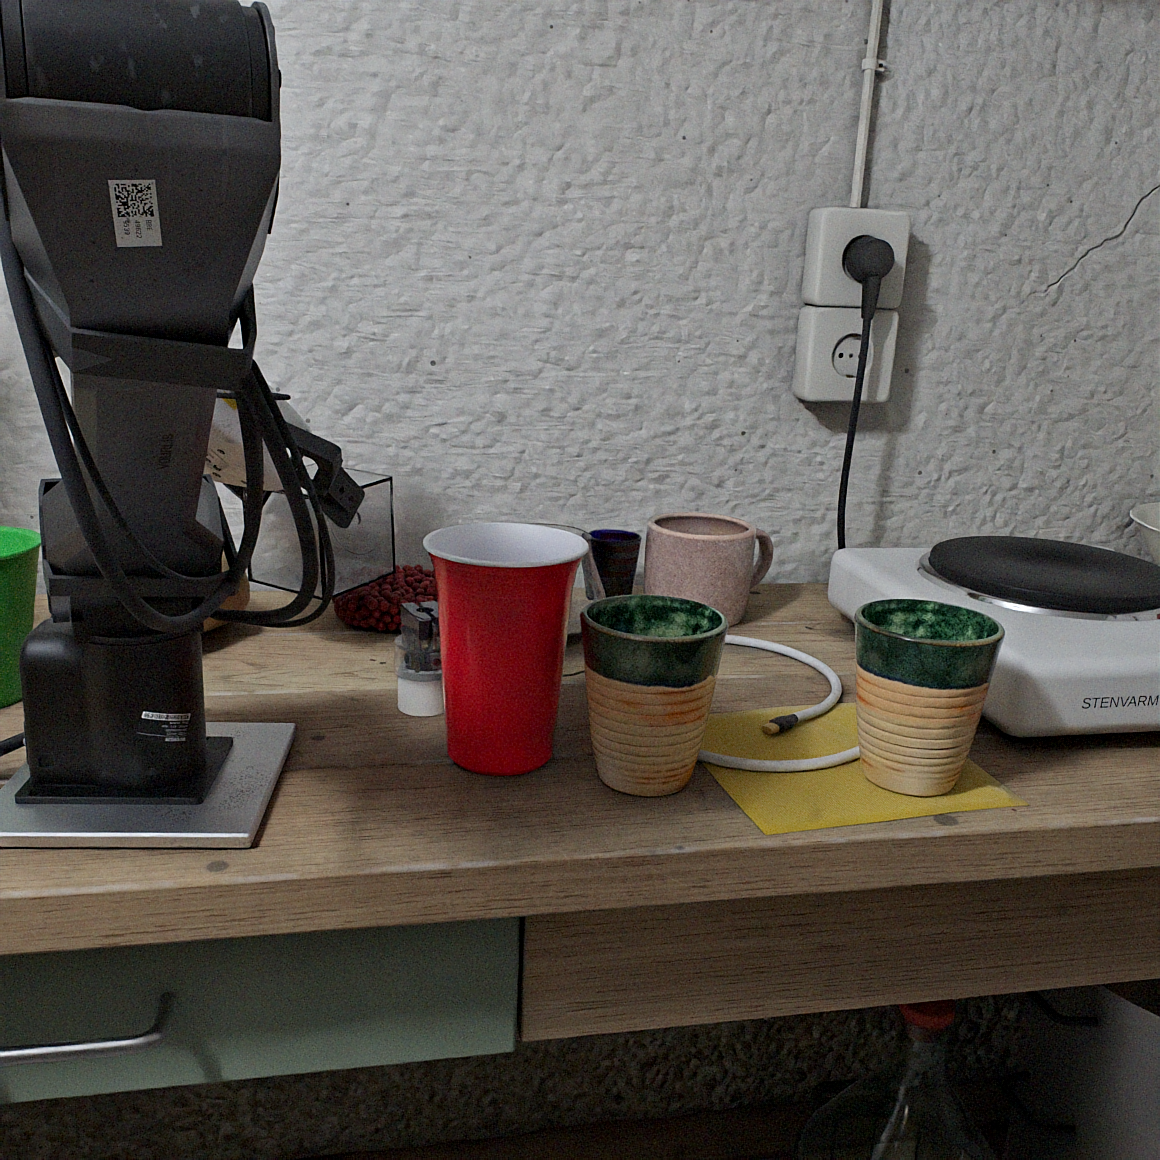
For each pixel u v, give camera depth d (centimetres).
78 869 54.3
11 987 57.1
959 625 68.1
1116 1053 94.5
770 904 66.0
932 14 98.1
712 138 97.1
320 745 68.8
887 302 100.6
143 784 59.3
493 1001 63.3
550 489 103.0
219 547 56.4
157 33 33.9
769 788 65.9
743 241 100.3
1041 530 115.1
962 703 63.1
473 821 60.6
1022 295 107.2
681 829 60.9
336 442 98.0
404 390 97.9
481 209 94.9
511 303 97.5
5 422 92.0
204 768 62.3
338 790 63.3
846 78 98.1
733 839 60.1
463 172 93.7
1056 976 72.1
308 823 59.6
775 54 96.2
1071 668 70.5
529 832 59.8
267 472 72.2
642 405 102.5
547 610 63.1
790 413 105.8
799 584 108.4
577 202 96.3
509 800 63.1
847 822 62.3
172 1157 115.3
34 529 95.0
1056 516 115.0
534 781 65.5
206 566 57.1
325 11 88.2
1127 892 71.4
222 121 35.1
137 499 48.3
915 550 96.1
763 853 59.9
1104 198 106.1
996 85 101.0
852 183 100.8
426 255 95.1
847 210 97.6
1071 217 106.1
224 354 38.8
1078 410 111.9
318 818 60.1
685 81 95.3
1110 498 115.5
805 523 109.4
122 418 41.9
